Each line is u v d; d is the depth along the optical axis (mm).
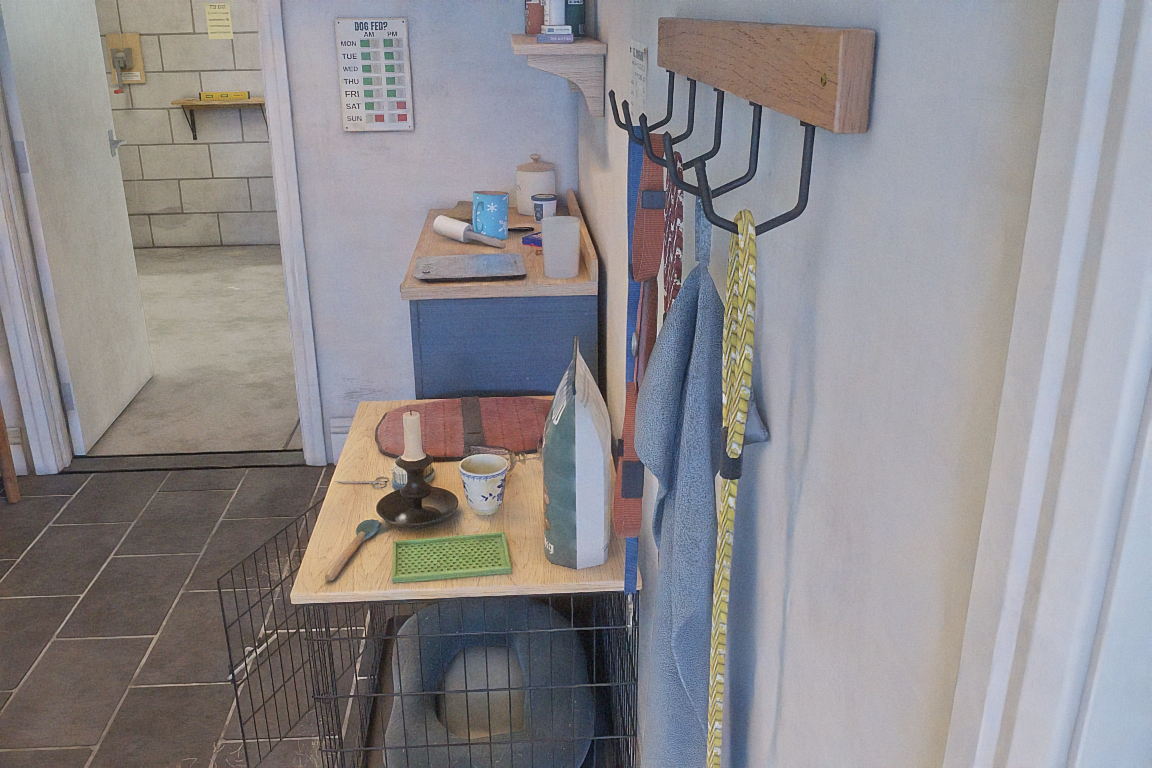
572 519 1597
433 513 1800
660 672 972
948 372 503
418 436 1735
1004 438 410
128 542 2951
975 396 474
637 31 1646
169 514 3113
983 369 465
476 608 2364
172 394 4088
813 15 704
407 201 3161
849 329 651
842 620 682
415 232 3198
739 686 1017
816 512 736
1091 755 390
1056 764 398
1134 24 320
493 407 2233
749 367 697
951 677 509
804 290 749
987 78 451
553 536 1624
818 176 706
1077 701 388
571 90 2911
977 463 474
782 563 836
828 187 685
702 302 846
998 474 416
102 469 3423
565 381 1640
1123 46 327
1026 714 406
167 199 6520
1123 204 332
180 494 3241
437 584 1587
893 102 563
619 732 2013
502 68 3039
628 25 1763
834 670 703
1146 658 375
